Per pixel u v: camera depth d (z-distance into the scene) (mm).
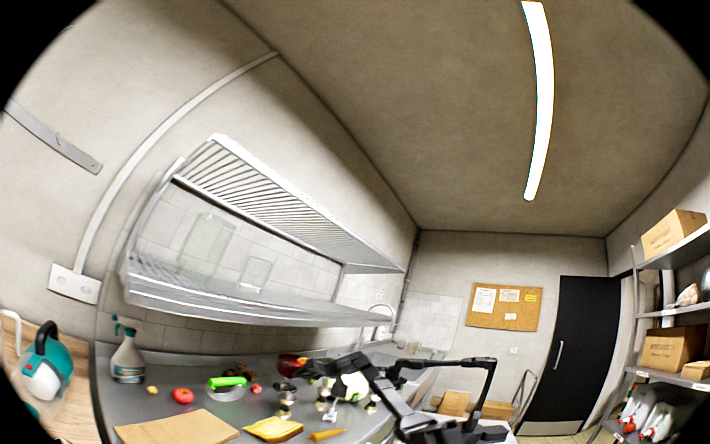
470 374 1644
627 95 289
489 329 1804
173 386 333
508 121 860
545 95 539
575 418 690
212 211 639
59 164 149
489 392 1446
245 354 737
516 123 851
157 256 477
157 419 168
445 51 569
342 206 1308
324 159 1126
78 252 243
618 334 964
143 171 408
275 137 828
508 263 2023
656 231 492
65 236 207
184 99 439
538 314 1623
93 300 271
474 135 1053
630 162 627
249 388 523
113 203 341
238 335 723
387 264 1118
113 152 302
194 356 526
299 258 1026
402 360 730
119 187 344
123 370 224
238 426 290
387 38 559
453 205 1931
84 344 193
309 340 1093
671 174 404
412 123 1097
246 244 773
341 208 1301
